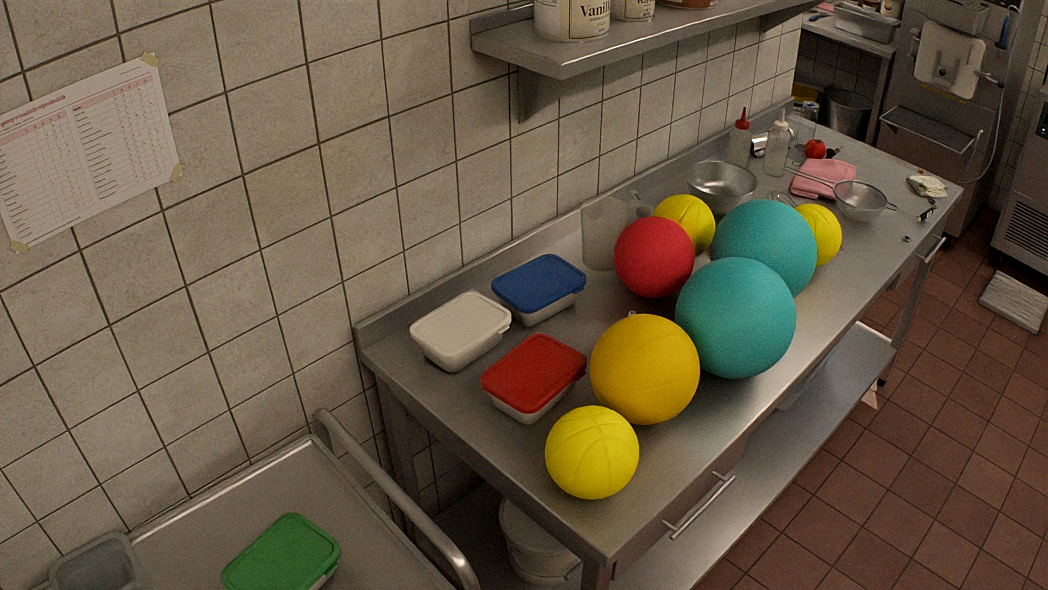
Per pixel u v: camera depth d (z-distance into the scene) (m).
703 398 1.411
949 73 2.857
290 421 1.494
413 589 1.156
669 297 1.659
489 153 1.554
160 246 1.107
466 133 1.480
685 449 1.311
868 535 2.120
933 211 1.975
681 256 1.549
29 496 1.091
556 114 1.645
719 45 1.989
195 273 1.179
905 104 3.160
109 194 0.999
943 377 2.666
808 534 2.142
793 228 1.487
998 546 2.025
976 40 2.687
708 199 1.867
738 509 2.000
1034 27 2.905
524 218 1.736
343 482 1.330
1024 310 2.983
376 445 1.733
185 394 1.269
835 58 4.101
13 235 0.904
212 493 1.288
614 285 1.695
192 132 1.059
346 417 1.612
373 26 1.204
